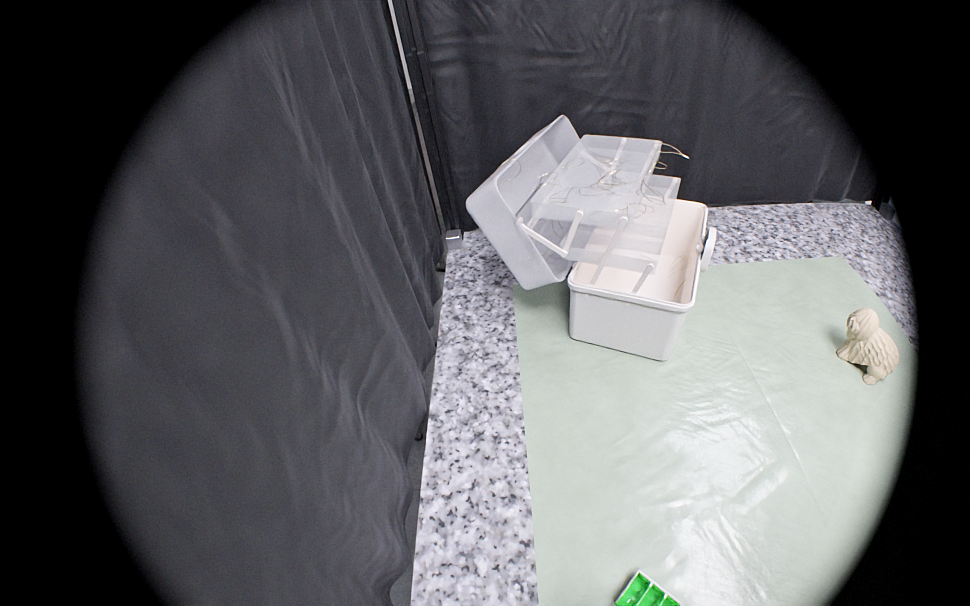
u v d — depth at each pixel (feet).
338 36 1.333
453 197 2.870
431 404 2.062
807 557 1.296
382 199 1.749
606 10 2.067
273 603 0.719
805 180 2.852
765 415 1.751
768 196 3.037
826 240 2.621
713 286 2.412
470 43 2.230
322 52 1.115
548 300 2.515
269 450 0.786
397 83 2.077
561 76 2.387
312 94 1.112
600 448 1.764
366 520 1.205
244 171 0.803
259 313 0.804
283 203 0.936
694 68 2.318
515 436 1.867
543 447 1.805
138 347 0.496
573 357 2.157
